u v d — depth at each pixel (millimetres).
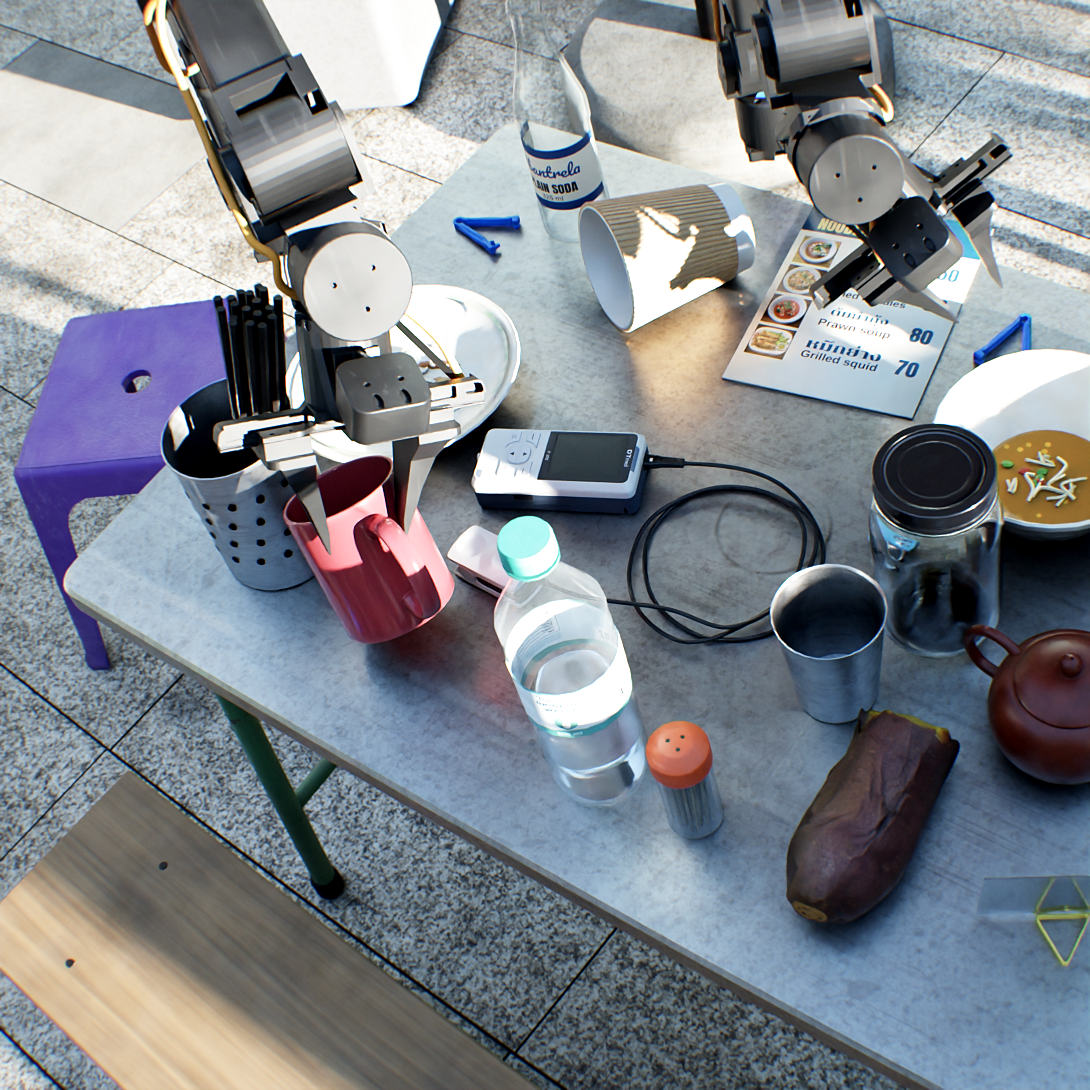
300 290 898
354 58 2347
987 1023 888
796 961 935
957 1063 877
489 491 1178
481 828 1032
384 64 2347
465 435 1246
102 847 1345
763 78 1047
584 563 1147
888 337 1220
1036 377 1104
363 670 1127
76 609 1796
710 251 1233
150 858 1329
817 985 923
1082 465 1091
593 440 1176
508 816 1034
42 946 1295
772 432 1188
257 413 1090
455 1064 1168
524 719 1077
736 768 1023
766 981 931
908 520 937
